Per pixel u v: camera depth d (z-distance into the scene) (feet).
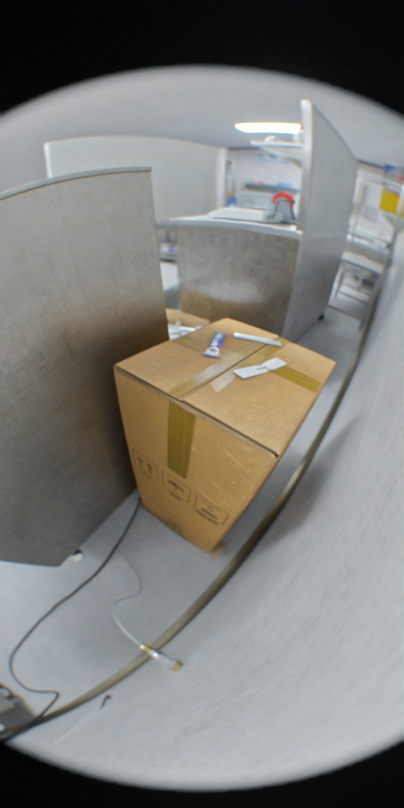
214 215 2.297
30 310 0.823
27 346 0.919
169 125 2.997
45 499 1.555
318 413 3.863
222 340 1.550
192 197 3.474
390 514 0.522
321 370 1.468
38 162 3.510
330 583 0.560
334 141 0.844
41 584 2.306
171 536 2.809
